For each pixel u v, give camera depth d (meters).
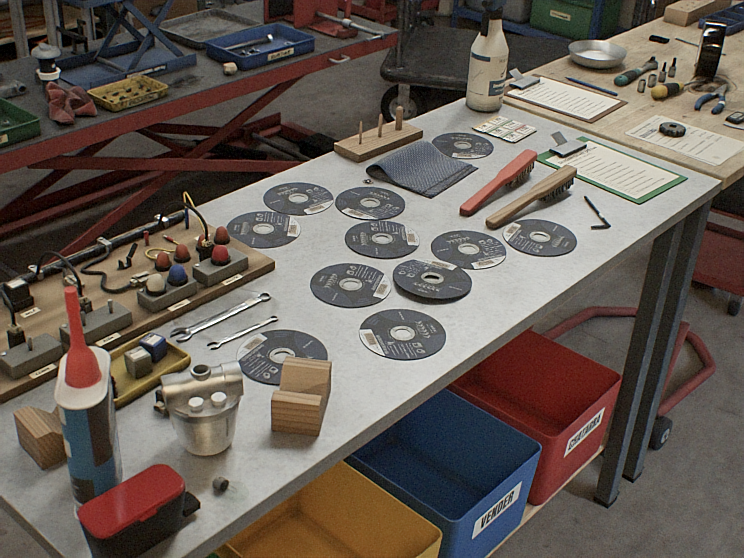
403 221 1.660
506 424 1.938
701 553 2.186
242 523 1.078
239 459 1.145
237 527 1.073
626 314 2.972
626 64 2.399
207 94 2.975
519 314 1.433
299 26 3.471
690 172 1.881
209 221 1.630
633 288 3.133
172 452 1.150
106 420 0.996
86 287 1.415
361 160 1.850
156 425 1.189
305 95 4.419
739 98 2.234
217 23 3.497
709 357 2.774
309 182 1.770
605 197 1.773
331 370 1.240
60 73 3.002
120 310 1.331
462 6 5.308
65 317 1.349
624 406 2.139
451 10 5.511
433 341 1.363
